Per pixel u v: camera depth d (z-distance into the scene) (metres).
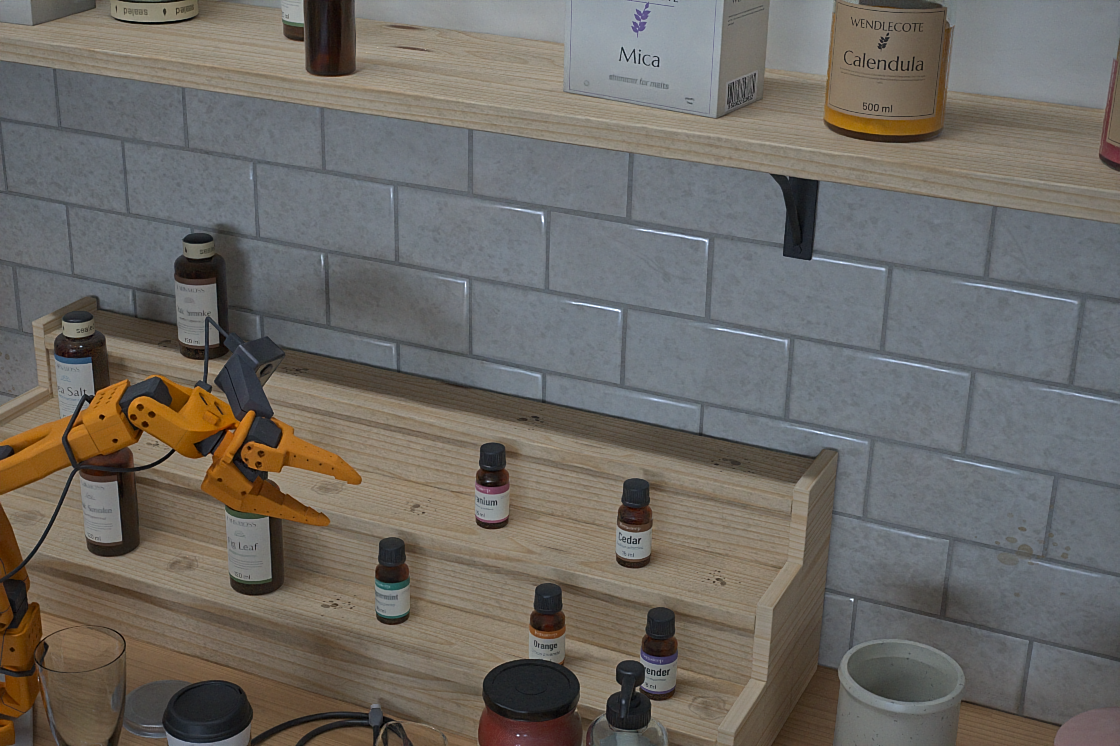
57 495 1.653
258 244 1.651
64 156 1.713
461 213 1.542
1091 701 1.449
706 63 1.219
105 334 1.695
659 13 1.227
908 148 1.170
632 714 1.229
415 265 1.584
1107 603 1.413
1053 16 1.278
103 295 1.756
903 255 1.382
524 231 1.522
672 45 1.229
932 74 1.167
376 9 1.517
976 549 1.446
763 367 1.470
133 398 1.287
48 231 1.757
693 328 1.485
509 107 1.250
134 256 1.720
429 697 1.439
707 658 1.402
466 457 1.531
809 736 1.451
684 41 1.223
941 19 1.154
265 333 1.685
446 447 1.536
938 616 1.485
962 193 1.131
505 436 1.501
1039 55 1.292
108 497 1.540
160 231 1.695
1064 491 1.395
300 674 1.492
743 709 1.344
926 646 1.363
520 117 1.248
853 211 1.387
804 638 1.475
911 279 1.387
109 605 1.562
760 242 1.433
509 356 1.574
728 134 1.192
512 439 1.498
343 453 1.588
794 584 1.404
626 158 1.456
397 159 1.552
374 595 1.514
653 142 1.211
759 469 1.453
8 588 1.368
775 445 1.491
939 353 1.398
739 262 1.445
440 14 1.492
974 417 1.405
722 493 1.428
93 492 1.539
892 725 1.297
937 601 1.478
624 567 1.432
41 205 1.748
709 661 1.402
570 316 1.533
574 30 1.270
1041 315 1.352
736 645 1.386
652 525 1.473
